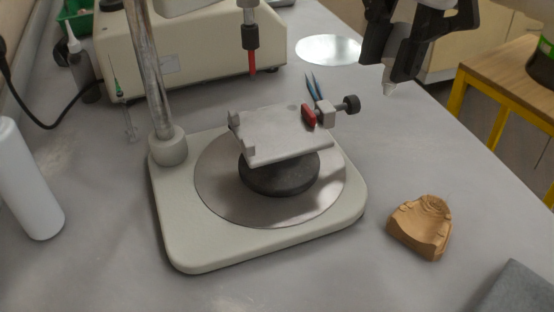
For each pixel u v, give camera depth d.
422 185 0.472
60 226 0.428
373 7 0.333
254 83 0.646
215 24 0.568
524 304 0.328
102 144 0.545
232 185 0.449
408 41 0.314
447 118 0.568
